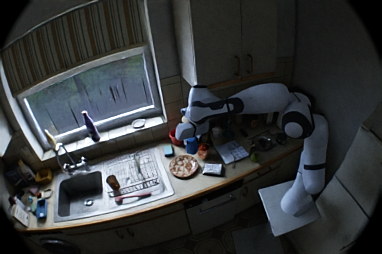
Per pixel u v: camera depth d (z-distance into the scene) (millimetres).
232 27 905
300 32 1375
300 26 1338
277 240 1470
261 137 1445
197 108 763
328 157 1479
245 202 1588
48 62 915
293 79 1725
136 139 1476
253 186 1446
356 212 636
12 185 1047
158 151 1442
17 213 758
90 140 1373
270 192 1019
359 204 630
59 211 1016
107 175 1281
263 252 1399
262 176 1406
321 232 953
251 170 1207
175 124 1534
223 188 1221
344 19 831
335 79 1190
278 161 1376
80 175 1278
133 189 1129
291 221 831
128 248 1402
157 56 1178
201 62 969
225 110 697
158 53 1168
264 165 1228
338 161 1344
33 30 740
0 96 781
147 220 1177
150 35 1119
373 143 533
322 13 1018
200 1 768
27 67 845
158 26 1061
